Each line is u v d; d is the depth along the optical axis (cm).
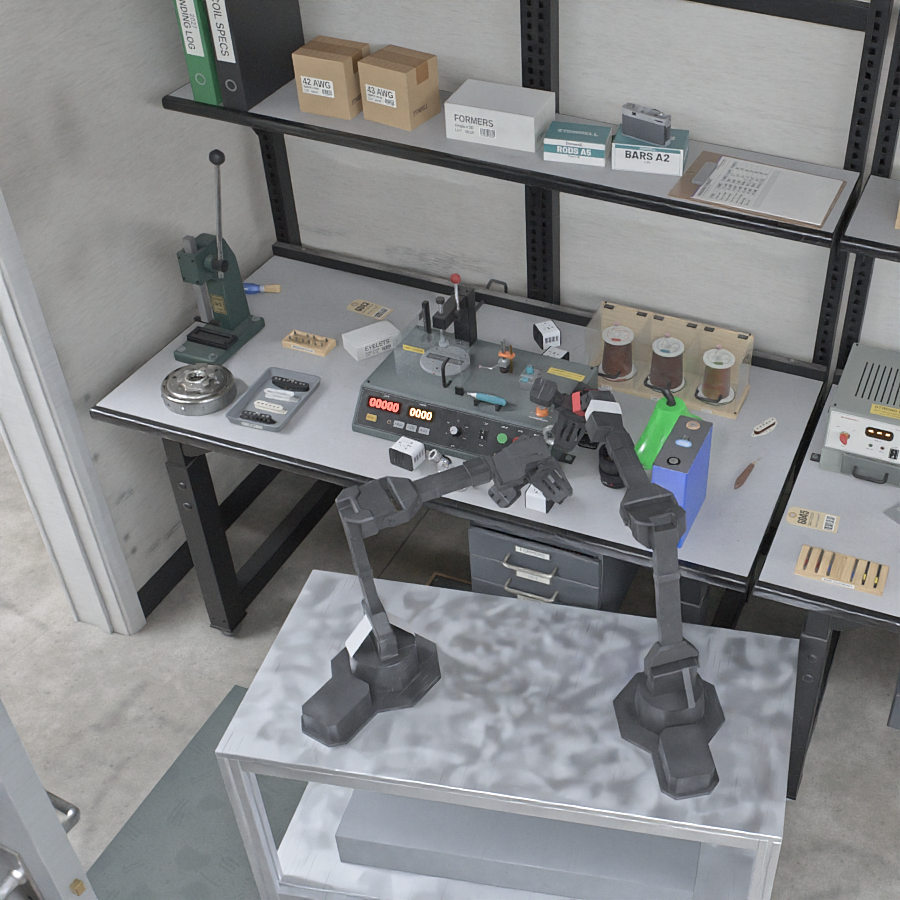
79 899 158.0
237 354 284.9
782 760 225.1
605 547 243.7
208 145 298.9
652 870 246.2
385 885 250.4
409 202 316.6
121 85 264.9
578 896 250.1
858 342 288.5
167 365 279.7
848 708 314.4
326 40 261.5
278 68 268.9
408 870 252.3
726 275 301.6
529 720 228.1
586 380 270.5
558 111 276.8
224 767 220.8
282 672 232.9
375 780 217.2
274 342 289.6
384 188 316.2
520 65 282.9
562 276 316.7
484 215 312.1
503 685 234.2
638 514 213.0
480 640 242.6
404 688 230.8
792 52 261.8
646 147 247.9
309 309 301.6
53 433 272.4
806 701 264.4
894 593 238.7
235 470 346.3
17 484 357.9
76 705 298.3
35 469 282.9
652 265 306.3
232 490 347.3
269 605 328.0
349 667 233.8
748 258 296.7
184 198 295.0
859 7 239.0
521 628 245.8
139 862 266.7
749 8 245.6
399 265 330.6
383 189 316.5
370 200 320.0
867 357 270.7
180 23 252.3
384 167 312.1
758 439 273.6
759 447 271.4
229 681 307.3
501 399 258.8
